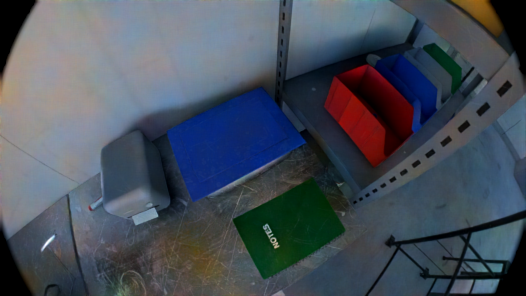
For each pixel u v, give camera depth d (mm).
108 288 328
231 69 482
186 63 396
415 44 892
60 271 316
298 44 519
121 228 405
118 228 404
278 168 481
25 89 181
